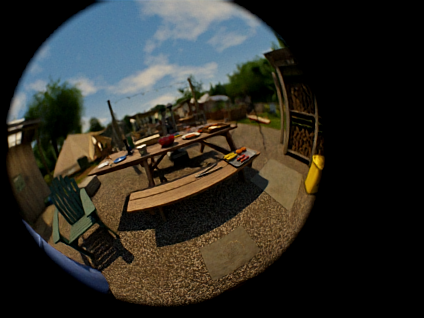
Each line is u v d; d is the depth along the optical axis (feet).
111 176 7.885
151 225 2.703
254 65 35.383
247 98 20.387
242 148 2.972
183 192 2.377
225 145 7.066
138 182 5.929
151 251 1.610
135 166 8.722
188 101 11.581
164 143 3.424
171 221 2.725
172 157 6.684
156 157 9.425
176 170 6.099
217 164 3.023
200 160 6.308
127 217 3.221
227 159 2.884
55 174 10.247
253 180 2.756
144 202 2.371
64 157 12.836
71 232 1.049
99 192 5.550
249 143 5.703
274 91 29.418
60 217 2.230
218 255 0.916
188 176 2.993
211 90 144.881
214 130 3.472
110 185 6.305
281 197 1.017
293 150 1.543
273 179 1.966
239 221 1.642
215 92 149.956
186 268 0.831
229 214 2.105
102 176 8.393
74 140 17.016
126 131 44.776
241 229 1.327
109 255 1.208
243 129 9.085
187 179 2.863
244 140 6.511
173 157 6.625
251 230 1.057
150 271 0.822
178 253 1.427
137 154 3.741
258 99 60.613
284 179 1.408
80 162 12.682
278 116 8.454
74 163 13.107
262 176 2.575
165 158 8.533
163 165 7.341
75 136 17.489
